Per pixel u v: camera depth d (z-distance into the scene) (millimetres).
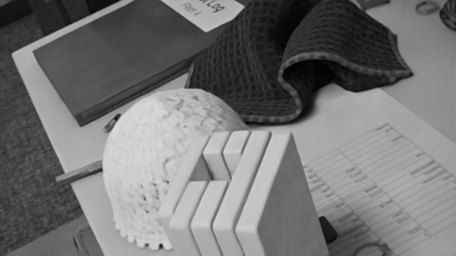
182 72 694
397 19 659
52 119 706
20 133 2812
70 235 2202
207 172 403
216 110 505
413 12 660
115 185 504
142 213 498
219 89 642
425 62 590
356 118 558
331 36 579
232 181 372
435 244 433
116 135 510
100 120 675
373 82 575
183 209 364
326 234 466
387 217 464
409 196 473
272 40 611
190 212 361
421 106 546
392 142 522
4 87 3199
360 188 494
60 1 957
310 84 588
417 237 442
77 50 781
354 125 552
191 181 386
